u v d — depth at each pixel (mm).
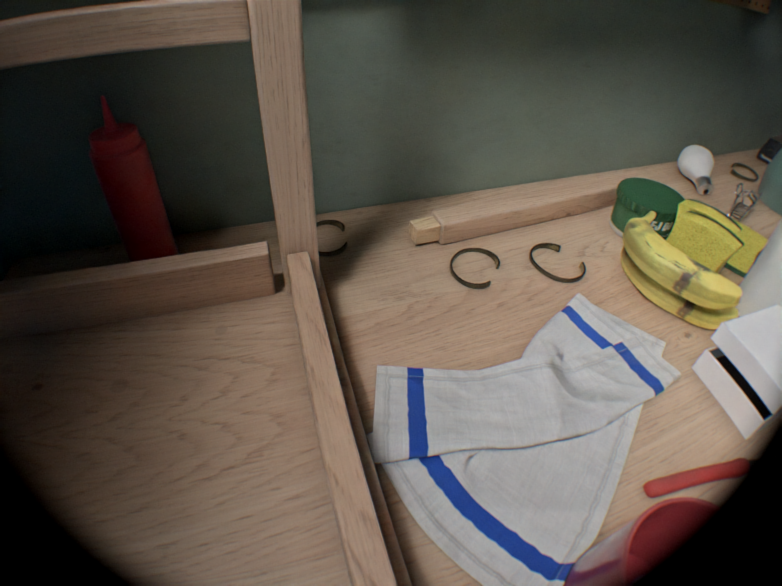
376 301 420
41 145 397
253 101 447
